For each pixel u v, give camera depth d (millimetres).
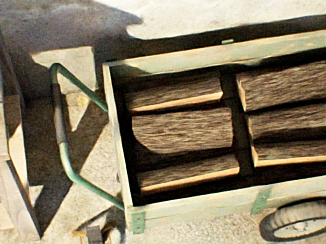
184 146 2284
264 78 2335
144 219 2196
